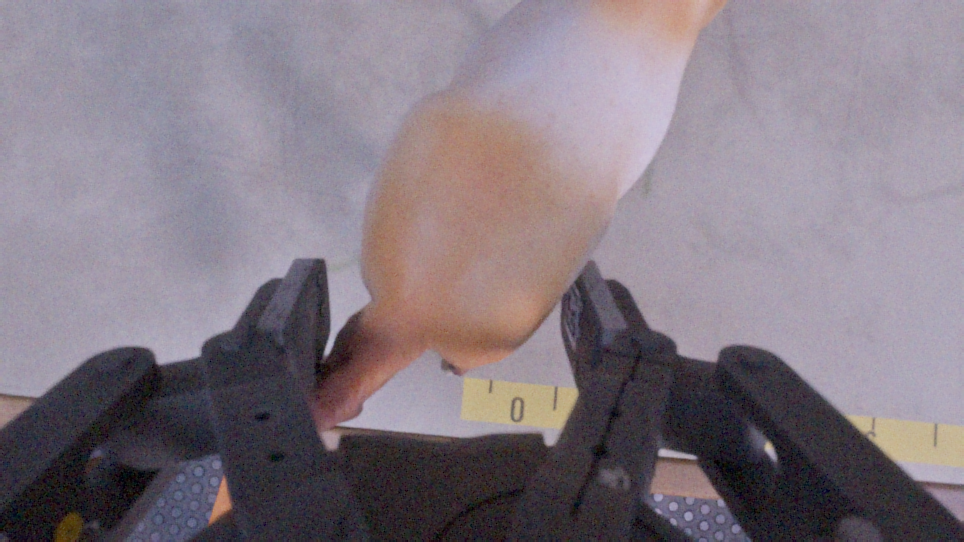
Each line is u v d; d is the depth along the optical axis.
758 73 0.259
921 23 0.264
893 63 0.262
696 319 0.251
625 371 0.110
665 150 0.255
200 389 0.110
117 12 0.250
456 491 0.085
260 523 0.068
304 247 0.246
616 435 0.087
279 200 0.247
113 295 0.242
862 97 0.260
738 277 0.253
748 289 0.252
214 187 0.247
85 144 0.246
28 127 0.245
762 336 0.251
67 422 0.093
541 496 0.073
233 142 0.248
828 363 0.252
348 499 0.071
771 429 0.100
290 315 0.126
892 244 0.256
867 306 0.254
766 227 0.255
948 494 0.250
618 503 0.072
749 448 0.115
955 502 0.250
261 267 0.245
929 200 0.258
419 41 0.254
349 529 0.068
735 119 0.257
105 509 0.104
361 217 0.248
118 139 0.246
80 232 0.243
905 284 0.255
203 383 0.112
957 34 0.264
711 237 0.253
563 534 0.068
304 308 0.134
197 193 0.246
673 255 0.252
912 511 0.082
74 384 0.102
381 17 0.254
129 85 0.248
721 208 0.254
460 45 0.255
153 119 0.247
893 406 0.251
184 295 0.243
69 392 0.100
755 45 0.260
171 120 0.248
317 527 0.068
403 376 0.244
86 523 0.094
